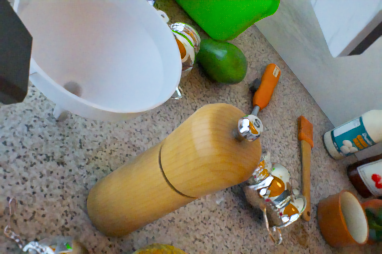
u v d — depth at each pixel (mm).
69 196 253
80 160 274
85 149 282
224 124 159
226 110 166
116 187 217
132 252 266
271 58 617
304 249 417
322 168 550
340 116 654
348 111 640
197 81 432
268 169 352
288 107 569
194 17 485
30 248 195
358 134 542
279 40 636
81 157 276
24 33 70
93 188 256
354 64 585
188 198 184
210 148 150
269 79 526
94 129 297
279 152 483
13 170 233
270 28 632
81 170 270
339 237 435
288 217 354
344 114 648
